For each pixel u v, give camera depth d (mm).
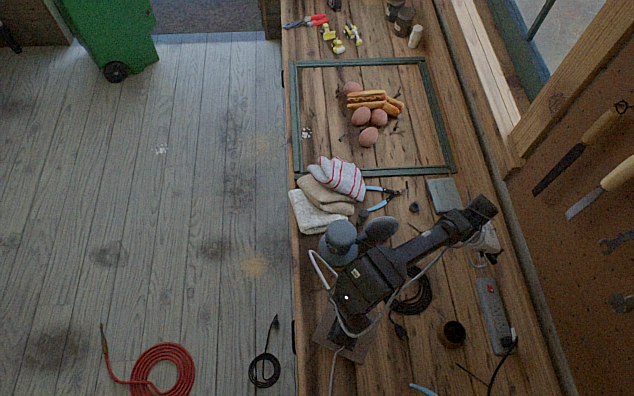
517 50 1185
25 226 2223
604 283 772
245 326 1976
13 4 2626
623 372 738
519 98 1144
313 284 1153
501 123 1099
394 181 1325
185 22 3061
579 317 844
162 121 2593
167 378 1857
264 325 1979
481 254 944
